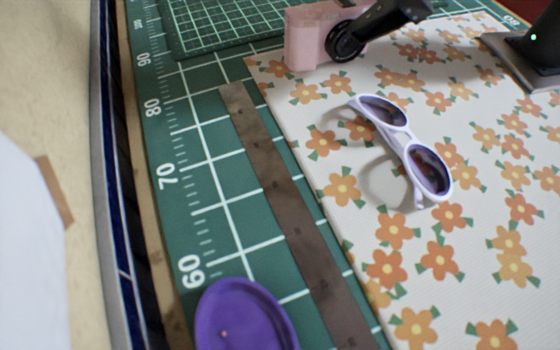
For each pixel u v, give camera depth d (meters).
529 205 0.278
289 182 0.292
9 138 0.153
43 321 0.132
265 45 0.408
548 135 0.329
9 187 0.140
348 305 0.233
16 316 0.118
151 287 0.296
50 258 0.156
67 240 0.183
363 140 0.320
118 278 0.214
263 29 0.425
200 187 0.290
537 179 0.295
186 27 0.430
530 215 0.272
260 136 0.322
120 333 0.192
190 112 0.341
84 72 0.322
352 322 0.225
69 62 0.281
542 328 0.218
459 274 0.243
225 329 0.213
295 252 0.256
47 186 0.177
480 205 0.279
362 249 0.257
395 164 0.304
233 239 0.263
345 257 0.255
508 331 0.217
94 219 0.239
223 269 0.249
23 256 0.134
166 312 0.231
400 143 0.318
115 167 0.300
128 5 0.479
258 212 0.277
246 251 0.257
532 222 0.268
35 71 0.204
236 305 0.222
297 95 0.354
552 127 0.336
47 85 0.219
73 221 0.198
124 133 0.399
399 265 0.249
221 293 0.225
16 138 0.160
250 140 0.319
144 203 0.283
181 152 0.311
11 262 0.125
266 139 0.320
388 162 0.305
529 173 0.299
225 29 0.425
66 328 0.147
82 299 0.176
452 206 0.278
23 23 0.206
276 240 0.263
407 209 0.277
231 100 0.350
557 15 0.343
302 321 0.227
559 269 0.243
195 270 0.248
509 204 0.279
